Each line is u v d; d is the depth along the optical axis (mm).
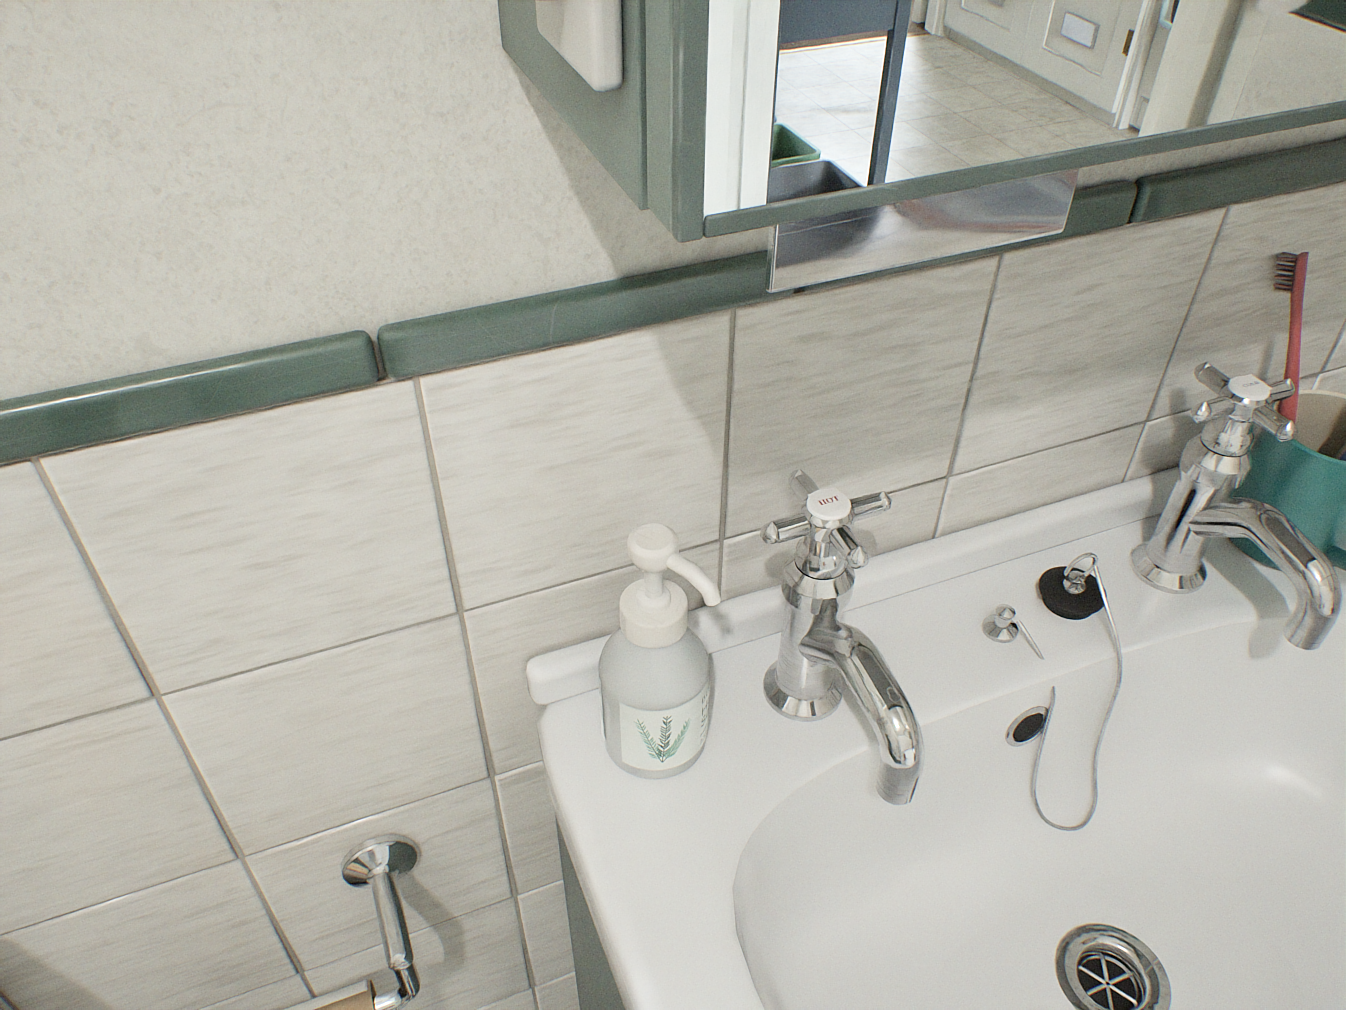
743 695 603
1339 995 608
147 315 399
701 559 598
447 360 447
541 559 549
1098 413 653
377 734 587
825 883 628
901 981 615
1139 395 657
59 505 428
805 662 567
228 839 597
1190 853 678
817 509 505
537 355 468
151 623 480
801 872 608
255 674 525
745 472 566
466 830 680
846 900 638
